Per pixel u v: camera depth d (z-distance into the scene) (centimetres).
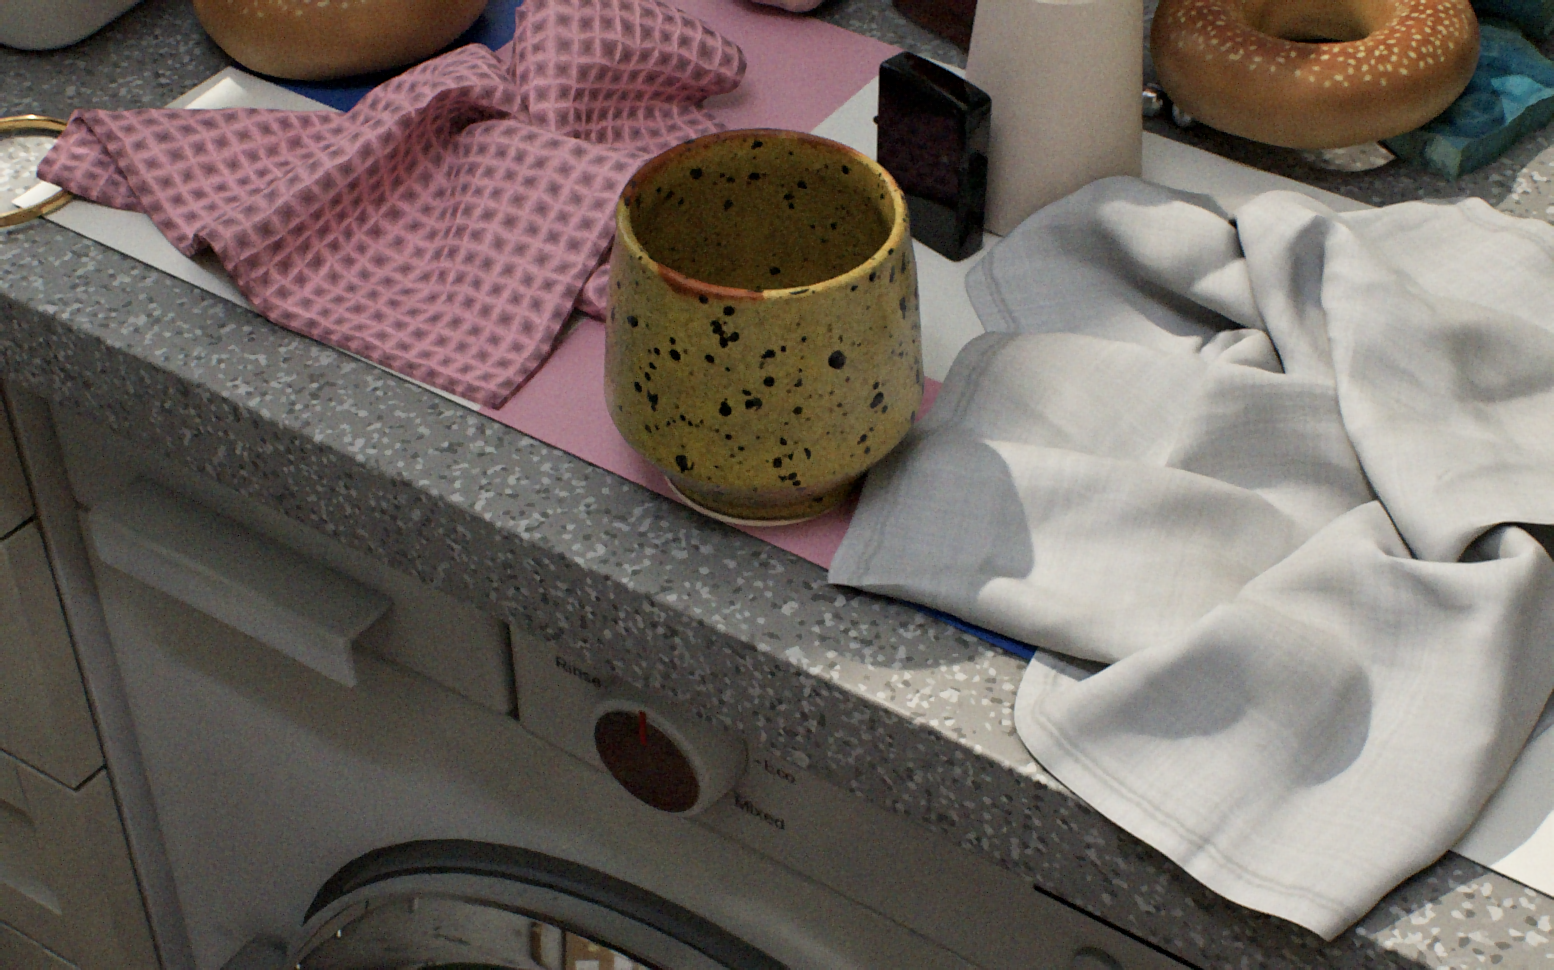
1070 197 75.0
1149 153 80.8
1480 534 62.3
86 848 106.7
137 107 83.2
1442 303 70.3
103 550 90.3
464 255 74.7
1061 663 63.1
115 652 101.4
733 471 64.0
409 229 76.6
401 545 71.0
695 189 66.8
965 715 62.1
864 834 77.9
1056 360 70.0
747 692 65.4
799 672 63.6
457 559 69.8
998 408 69.9
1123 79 74.4
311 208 74.1
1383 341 67.5
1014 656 63.7
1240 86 77.0
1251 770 59.2
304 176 73.8
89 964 114.1
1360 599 60.7
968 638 64.2
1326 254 69.4
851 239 67.7
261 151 79.6
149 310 74.8
